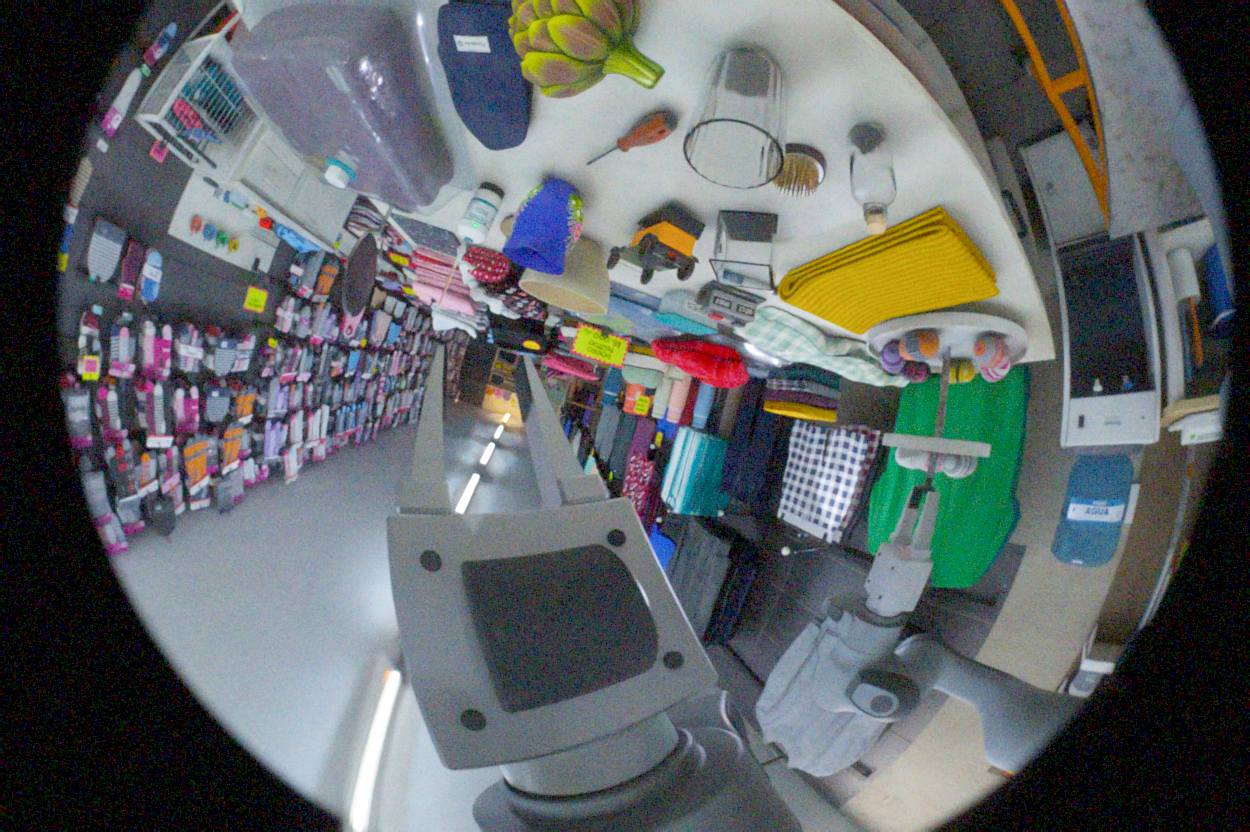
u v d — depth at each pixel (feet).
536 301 3.130
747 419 5.943
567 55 0.504
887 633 0.710
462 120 1.035
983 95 1.629
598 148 1.193
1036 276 1.511
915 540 0.859
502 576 0.188
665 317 2.586
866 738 0.886
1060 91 0.705
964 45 1.334
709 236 1.645
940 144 0.632
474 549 0.228
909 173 0.794
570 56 0.505
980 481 1.814
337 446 8.206
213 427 2.598
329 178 1.008
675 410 6.097
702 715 0.221
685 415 7.948
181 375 1.827
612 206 1.611
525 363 0.540
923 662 0.529
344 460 7.927
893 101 0.597
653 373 4.334
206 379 2.523
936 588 1.967
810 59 0.598
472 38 0.644
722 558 4.245
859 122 0.716
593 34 0.471
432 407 0.380
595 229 1.916
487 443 18.304
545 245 1.355
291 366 5.236
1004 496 1.510
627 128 1.050
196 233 1.923
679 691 0.172
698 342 3.177
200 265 2.199
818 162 0.892
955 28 1.252
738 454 5.741
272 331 4.834
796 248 1.492
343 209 4.937
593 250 2.030
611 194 1.504
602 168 1.318
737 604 4.080
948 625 1.552
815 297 1.608
